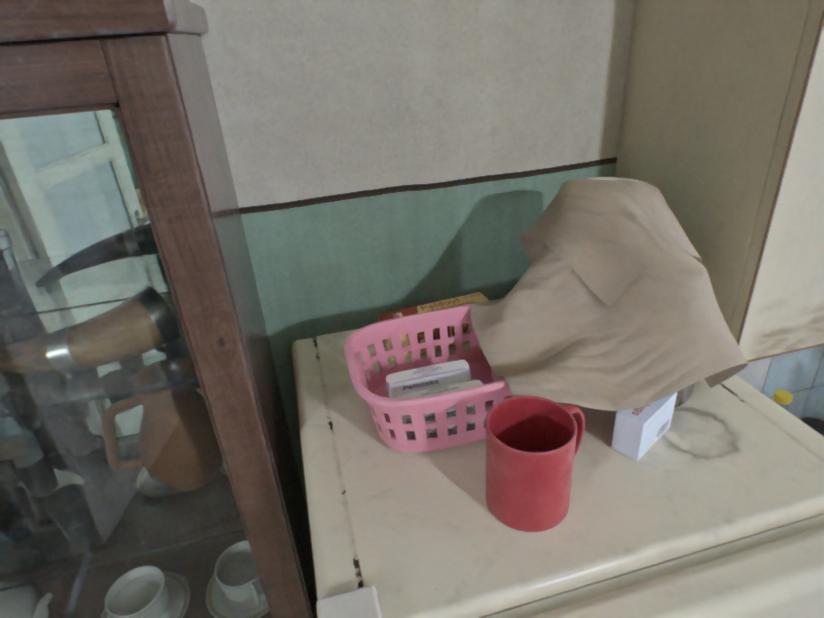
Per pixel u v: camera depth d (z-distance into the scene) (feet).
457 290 3.041
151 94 1.388
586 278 2.017
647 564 1.542
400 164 2.636
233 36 2.220
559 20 2.523
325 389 2.333
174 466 2.286
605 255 1.989
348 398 2.261
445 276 2.980
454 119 2.605
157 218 1.527
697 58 2.260
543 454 1.462
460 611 1.423
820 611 1.508
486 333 2.142
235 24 2.203
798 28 1.816
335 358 2.545
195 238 1.579
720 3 2.101
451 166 2.707
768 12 1.912
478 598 1.442
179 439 2.277
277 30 2.250
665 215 2.060
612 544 1.558
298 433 3.203
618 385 1.825
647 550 1.538
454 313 2.291
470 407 1.950
